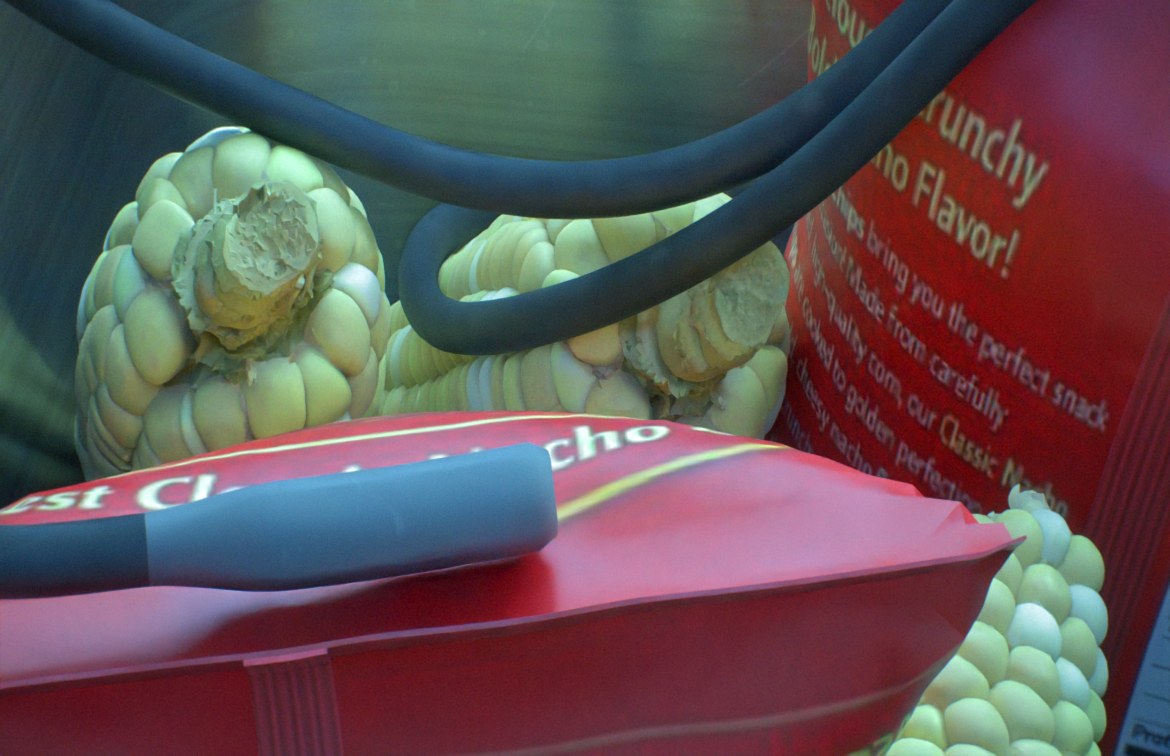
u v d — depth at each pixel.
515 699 0.327
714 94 0.575
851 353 0.434
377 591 0.330
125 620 0.326
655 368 0.424
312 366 0.410
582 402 0.431
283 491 0.318
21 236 0.490
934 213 0.408
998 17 0.382
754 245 0.402
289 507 0.317
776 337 0.438
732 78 0.574
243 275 0.387
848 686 0.325
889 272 0.419
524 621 0.314
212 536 0.317
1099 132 0.394
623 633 0.324
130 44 0.414
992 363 0.413
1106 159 0.393
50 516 0.334
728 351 0.411
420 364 0.481
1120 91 0.393
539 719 0.327
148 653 0.322
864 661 0.324
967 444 0.423
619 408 0.428
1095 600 0.381
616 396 0.428
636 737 0.329
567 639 0.323
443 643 0.322
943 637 0.324
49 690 0.317
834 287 0.433
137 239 0.410
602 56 0.575
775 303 0.413
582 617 0.318
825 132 0.394
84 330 0.436
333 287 0.414
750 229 0.400
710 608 0.323
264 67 0.575
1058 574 0.379
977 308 0.410
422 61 0.580
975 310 0.411
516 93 0.580
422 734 0.328
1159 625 0.425
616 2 0.570
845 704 0.325
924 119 0.403
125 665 0.320
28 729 0.320
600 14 0.572
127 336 0.410
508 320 0.430
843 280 0.430
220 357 0.408
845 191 0.422
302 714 0.325
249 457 0.344
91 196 0.528
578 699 0.327
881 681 0.325
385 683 0.326
